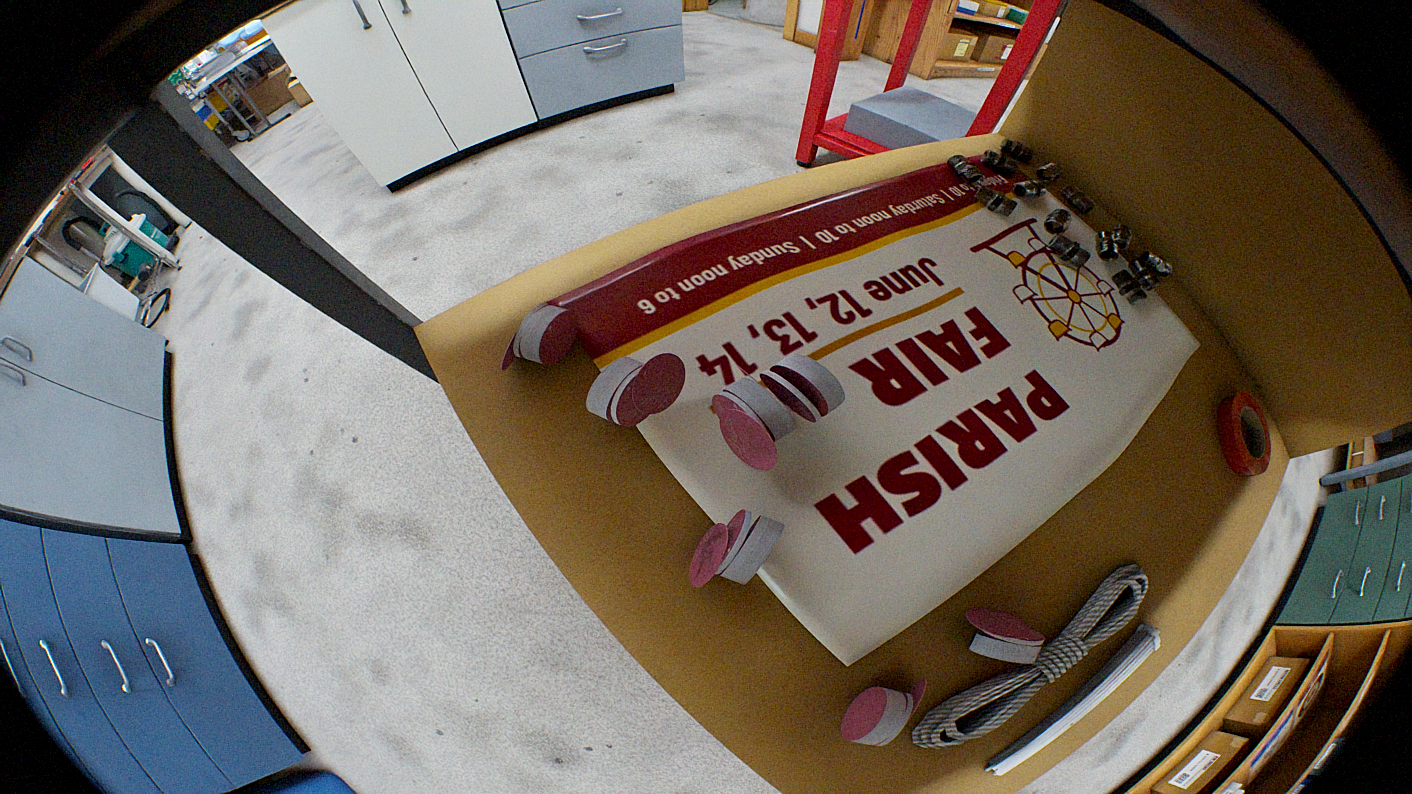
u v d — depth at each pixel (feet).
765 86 3.931
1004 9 2.904
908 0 2.990
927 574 0.930
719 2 5.679
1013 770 0.713
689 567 0.961
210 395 2.742
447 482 2.512
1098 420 1.052
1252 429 1.008
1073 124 1.160
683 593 0.941
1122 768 1.542
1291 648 1.210
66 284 1.126
